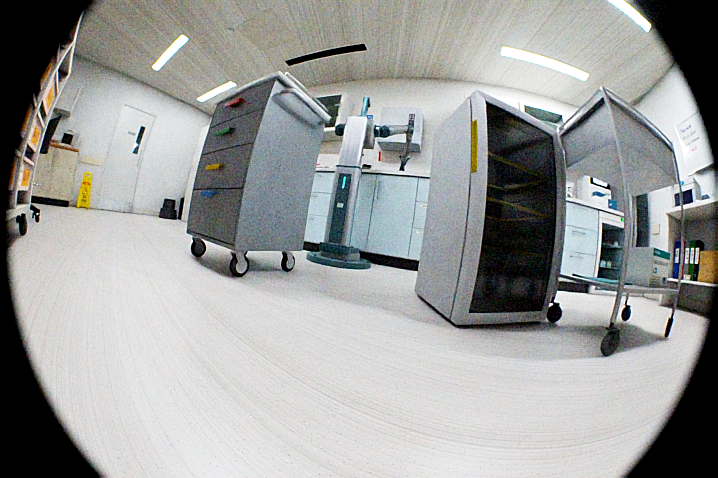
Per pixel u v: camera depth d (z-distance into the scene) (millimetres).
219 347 333
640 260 388
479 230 641
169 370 210
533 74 1746
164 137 3083
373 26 1764
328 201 2247
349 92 2928
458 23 1456
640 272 378
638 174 387
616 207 1321
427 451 177
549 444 127
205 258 1023
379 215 2076
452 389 320
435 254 902
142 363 186
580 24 620
